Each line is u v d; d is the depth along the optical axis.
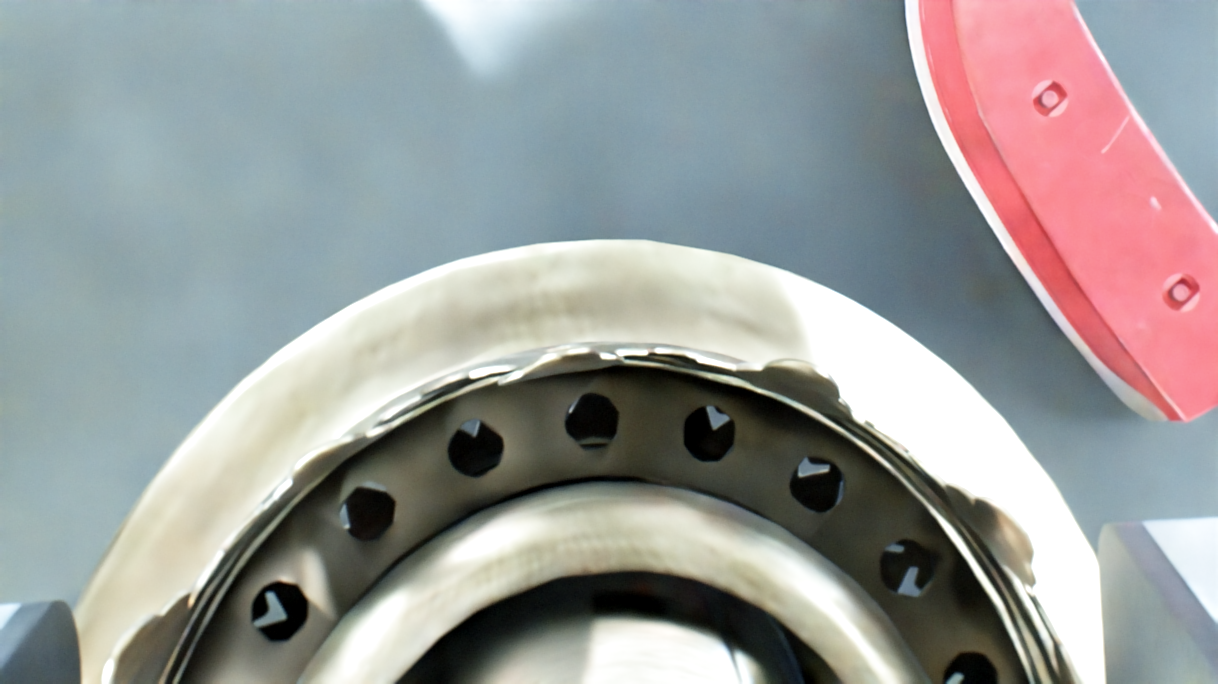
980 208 0.170
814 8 0.174
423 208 0.168
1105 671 0.111
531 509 0.108
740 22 0.173
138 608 0.124
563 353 0.101
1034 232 0.162
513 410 0.122
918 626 0.121
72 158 0.167
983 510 0.103
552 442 0.121
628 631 0.102
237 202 0.167
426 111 0.169
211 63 0.169
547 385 0.122
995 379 0.168
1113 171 0.161
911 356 0.131
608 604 0.111
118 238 0.165
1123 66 0.175
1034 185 0.160
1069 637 0.127
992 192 0.166
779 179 0.170
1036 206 0.160
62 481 0.161
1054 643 0.113
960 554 0.122
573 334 0.129
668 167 0.170
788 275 0.131
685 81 0.172
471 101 0.170
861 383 0.130
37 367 0.163
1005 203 0.165
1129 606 0.104
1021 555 0.102
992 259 0.170
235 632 0.118
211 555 0.124
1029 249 0.165
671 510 0.107
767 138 0.171
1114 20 0.176
